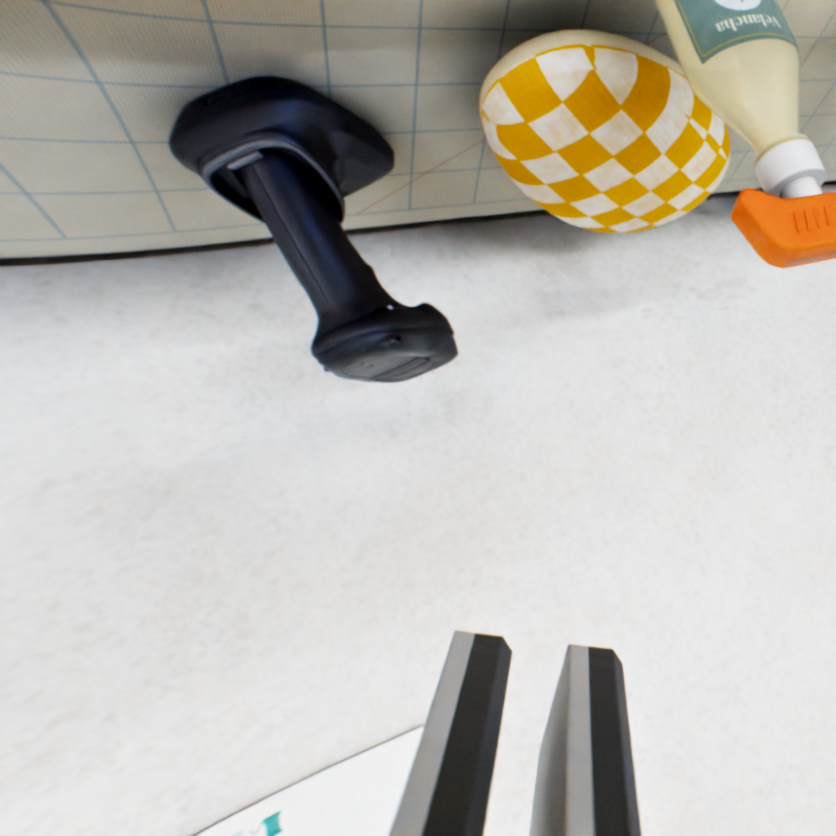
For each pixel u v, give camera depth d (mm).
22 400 524
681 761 601
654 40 553
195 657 503
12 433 516
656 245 789
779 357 798
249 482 553
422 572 577
